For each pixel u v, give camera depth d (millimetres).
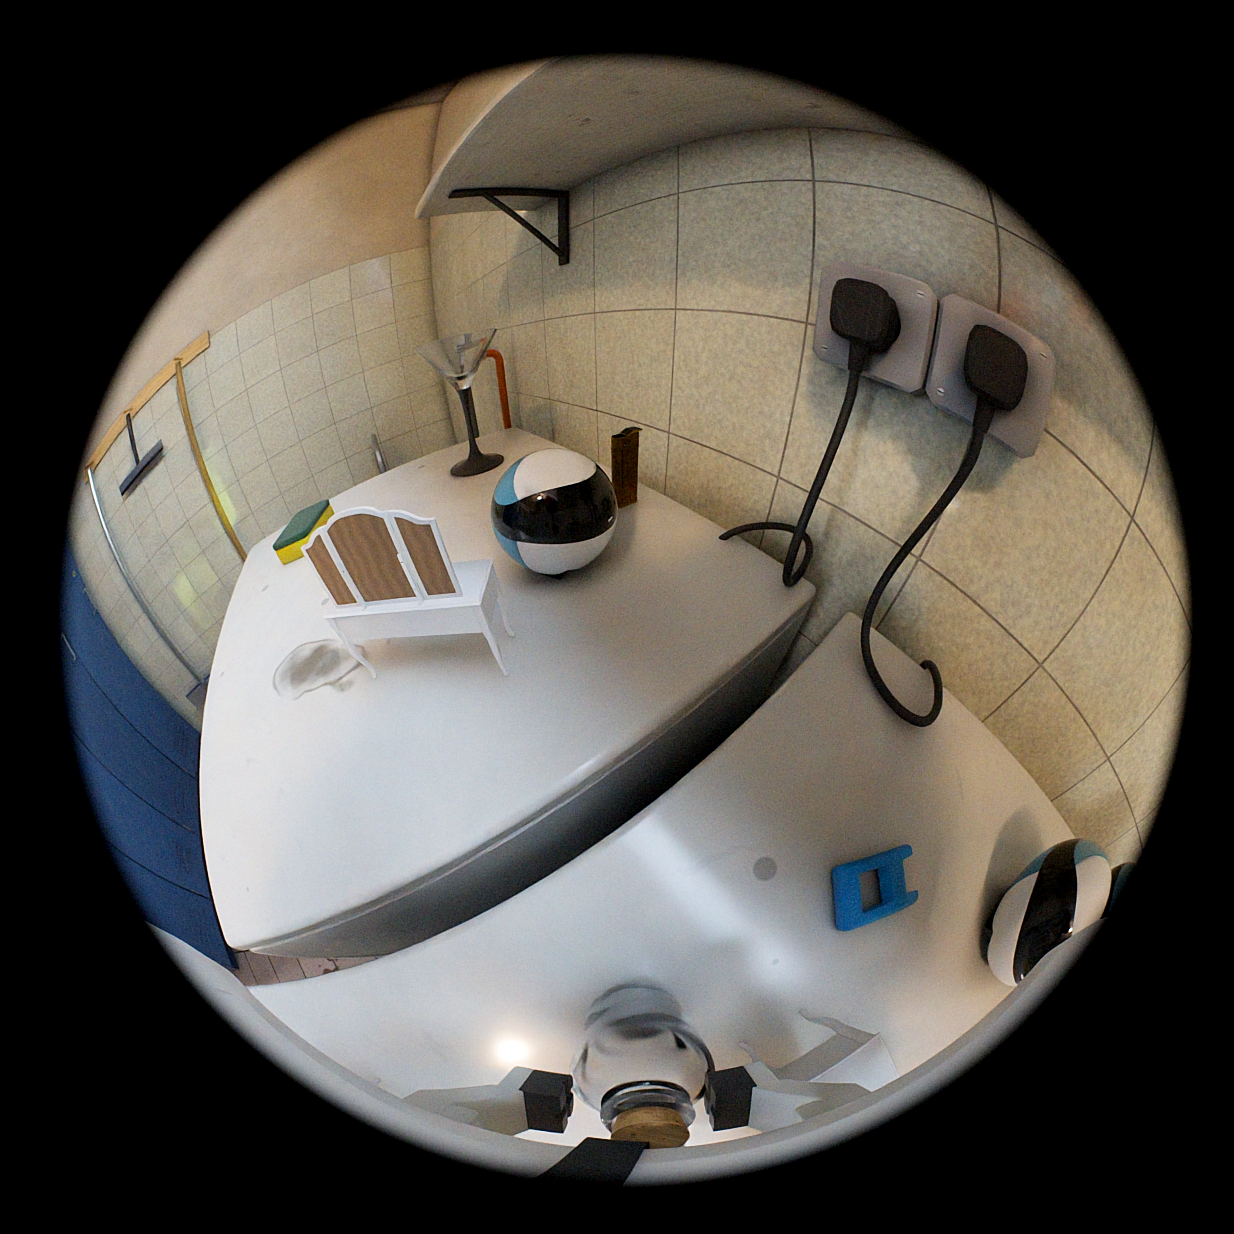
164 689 551
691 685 200
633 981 92
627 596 251
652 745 203
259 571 295
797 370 220
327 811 130
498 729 178
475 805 148
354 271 484
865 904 104
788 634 278
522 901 118
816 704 188
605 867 131
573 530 217
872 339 115
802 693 194
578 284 331
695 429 343
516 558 235
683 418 347
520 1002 81
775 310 197
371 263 502
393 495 396
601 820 255
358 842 123
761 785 157
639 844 139
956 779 139
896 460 195
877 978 71
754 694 339
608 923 112
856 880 107
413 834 133
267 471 717
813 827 138
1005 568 149
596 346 382
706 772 163
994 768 136
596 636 225
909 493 198
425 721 179
